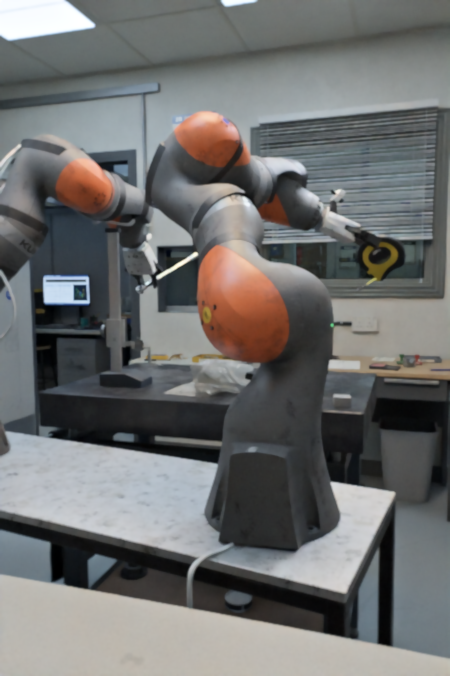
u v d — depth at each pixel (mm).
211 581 847
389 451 3071
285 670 456
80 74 3809
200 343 3758
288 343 907
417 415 3330
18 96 4000
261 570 810
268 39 3278
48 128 3952
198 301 941
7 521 1029
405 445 3038
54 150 1321
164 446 1557
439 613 2066
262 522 872
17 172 1327
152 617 527
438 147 3187
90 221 6027
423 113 3194
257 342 881
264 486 865
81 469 1246
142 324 3876
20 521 1013
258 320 868
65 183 1316
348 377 1807
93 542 943
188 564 864
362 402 1438
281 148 3425
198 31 3170
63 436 1778
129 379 1647
